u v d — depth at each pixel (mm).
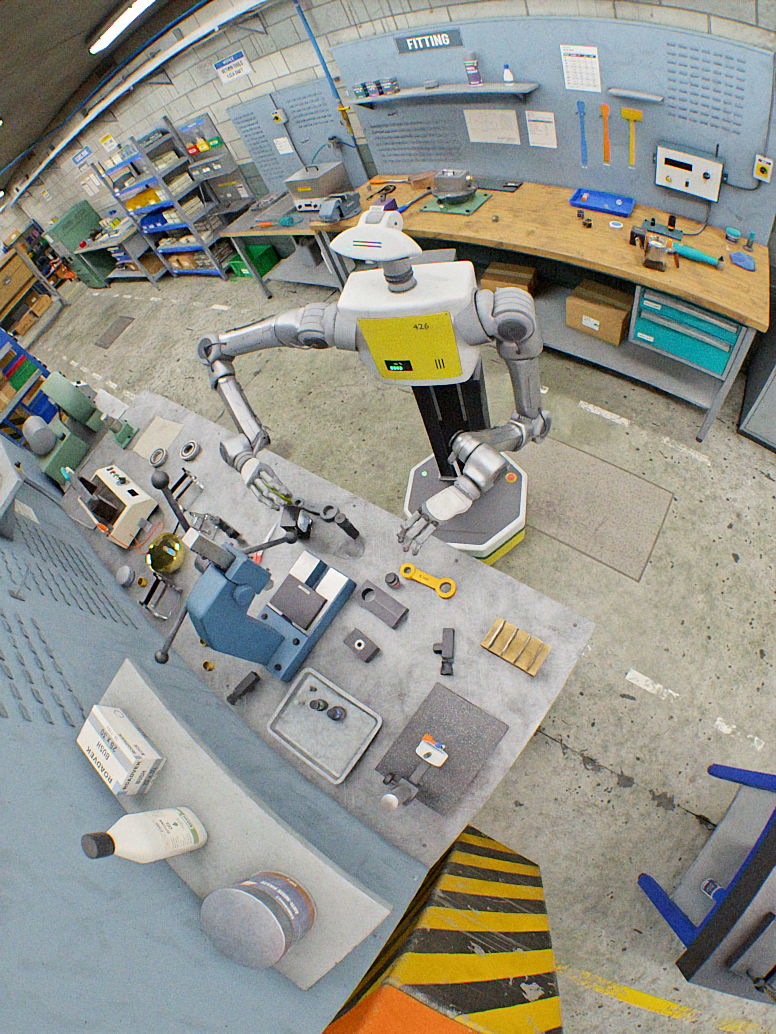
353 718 1032
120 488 1521
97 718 469
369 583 1145
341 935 335
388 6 1071
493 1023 374
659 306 1403
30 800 344
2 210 5210
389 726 1003
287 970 322
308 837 708
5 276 4755
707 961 460
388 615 1094
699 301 1217
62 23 686
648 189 1409
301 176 2235
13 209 5401
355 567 1210
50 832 324
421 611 1104
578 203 1564
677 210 1402
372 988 446
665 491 1838
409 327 912
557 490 2018
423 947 569
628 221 1474
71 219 4316
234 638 933
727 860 880
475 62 1194
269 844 404
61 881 270
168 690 963
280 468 1439
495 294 865
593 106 1176
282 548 1305
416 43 1248
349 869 662
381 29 1229
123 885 328
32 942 173
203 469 1556
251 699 1132
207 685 1184
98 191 3947
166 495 760
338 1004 299
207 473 1540
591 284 2032
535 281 2318
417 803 902
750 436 1750
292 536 1128
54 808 364
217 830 424
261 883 343
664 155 1134
